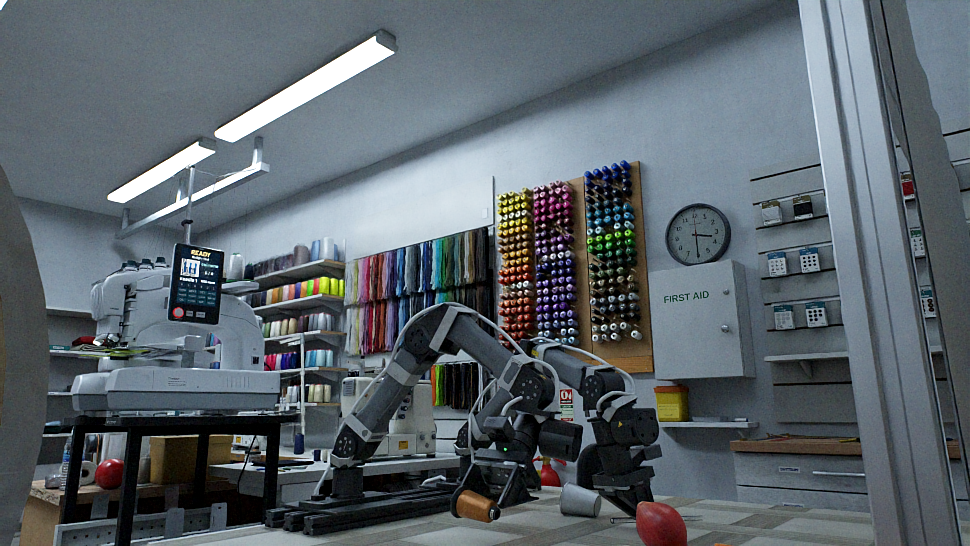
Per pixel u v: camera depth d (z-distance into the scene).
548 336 3.043
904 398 0.368
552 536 1.073
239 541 1.058
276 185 4.723
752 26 2.705
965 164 2.114
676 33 2.862
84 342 4.801
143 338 5.445
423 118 3.667
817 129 0.425
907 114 0.438
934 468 0.353
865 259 0.401
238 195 4.931
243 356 2.461
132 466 1.920
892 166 0.393
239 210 5.296
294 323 4.249
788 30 2.600
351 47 2.933
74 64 3.065
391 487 2.994
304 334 4.016
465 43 2.923
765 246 2.498
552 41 2.914
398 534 1.105
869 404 0.379
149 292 2.282
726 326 2.384
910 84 0.536
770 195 2.518
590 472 2.033
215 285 2.215
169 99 3.416
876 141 0.400
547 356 1.302
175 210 4.501
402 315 3.799
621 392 1.144
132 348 2.018
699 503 1.430
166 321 2.311
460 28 2.808
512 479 0.995
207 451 2.670
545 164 3.327
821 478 1.819
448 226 3.707
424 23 2.769
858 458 1.768
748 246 2.559
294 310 4.556
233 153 4.134
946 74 2.209
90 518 2.333
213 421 2.044
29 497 2.747
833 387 2.260
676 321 2.549
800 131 2.501
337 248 4.345
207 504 2.862
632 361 2.789
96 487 2.556
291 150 4.096
